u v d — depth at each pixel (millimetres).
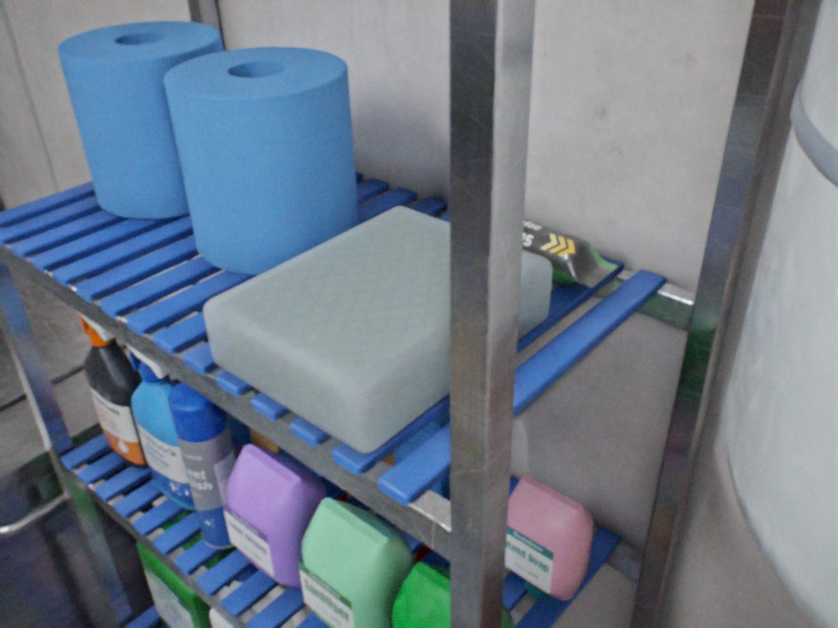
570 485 1085
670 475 909
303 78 791
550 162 875
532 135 876
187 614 1285
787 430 393
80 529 1300
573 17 782
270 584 995
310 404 620
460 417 483
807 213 367
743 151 690
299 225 827
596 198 855
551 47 813
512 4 346
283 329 635
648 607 1033
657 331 877
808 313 368
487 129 373
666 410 917
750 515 446
